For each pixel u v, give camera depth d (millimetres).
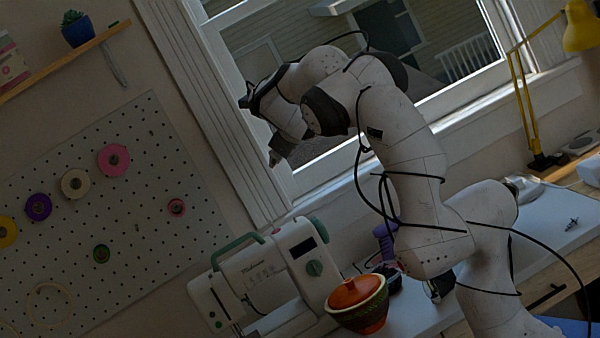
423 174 1565
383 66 1624
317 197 2533
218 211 2457
